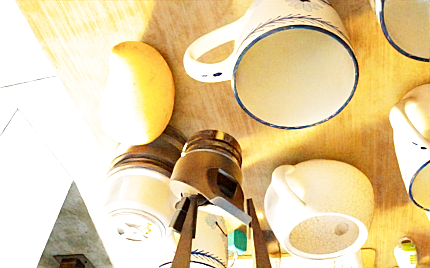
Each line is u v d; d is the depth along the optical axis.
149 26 0.387
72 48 0.409
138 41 0.399
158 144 0.456
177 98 0.443
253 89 0.334
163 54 0.407
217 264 0.473
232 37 0.344
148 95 0.377
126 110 0.381
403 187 0.510
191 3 0.368
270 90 0.347
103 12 0.380
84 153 1.688
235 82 0.294
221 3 0.366
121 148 0.467
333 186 0.436
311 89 0.341
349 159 0.484
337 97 0.310
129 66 0.363
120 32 0.393
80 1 0.374
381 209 0.542
